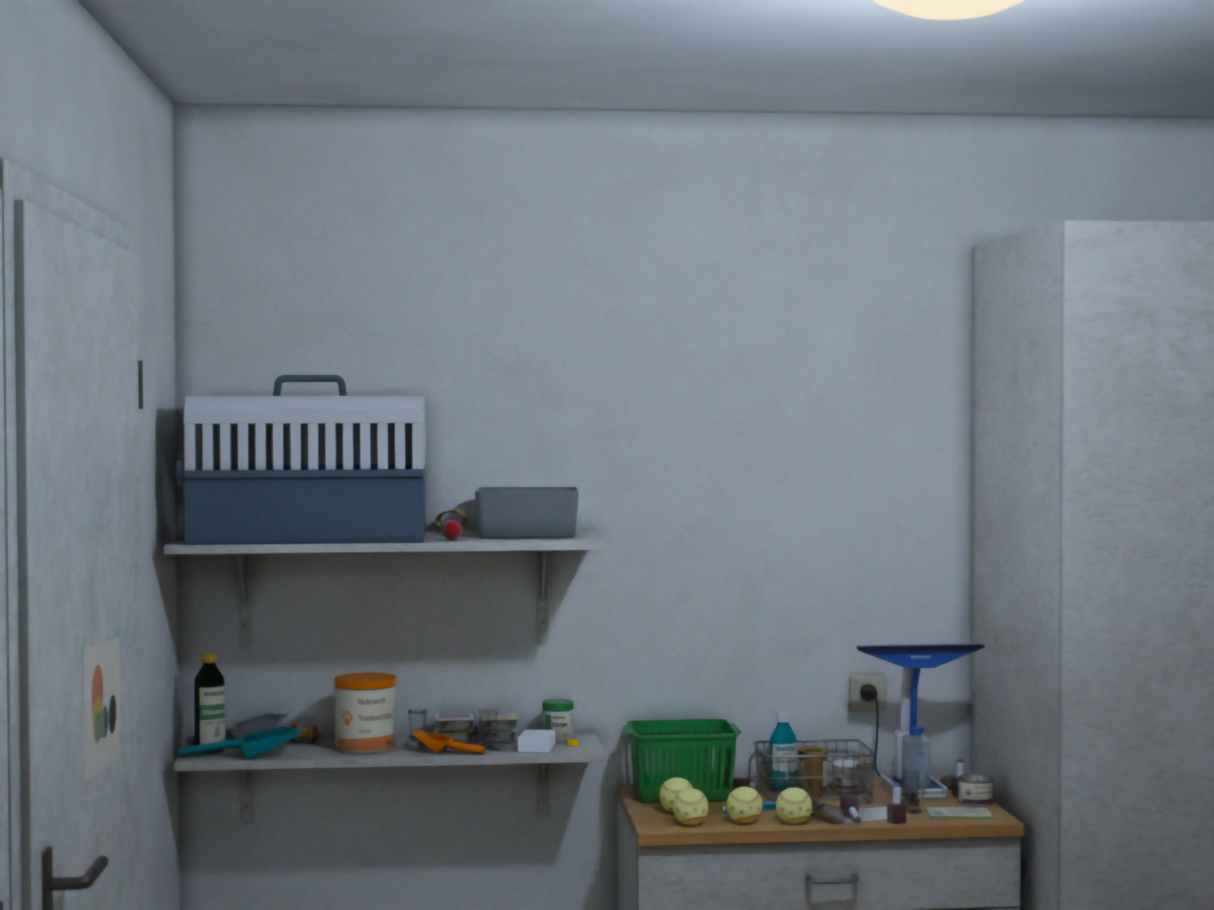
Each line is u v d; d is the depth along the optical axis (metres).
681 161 3.870
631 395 3.874
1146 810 3.389
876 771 3.897
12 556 2.296
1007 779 3.700
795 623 3.921
